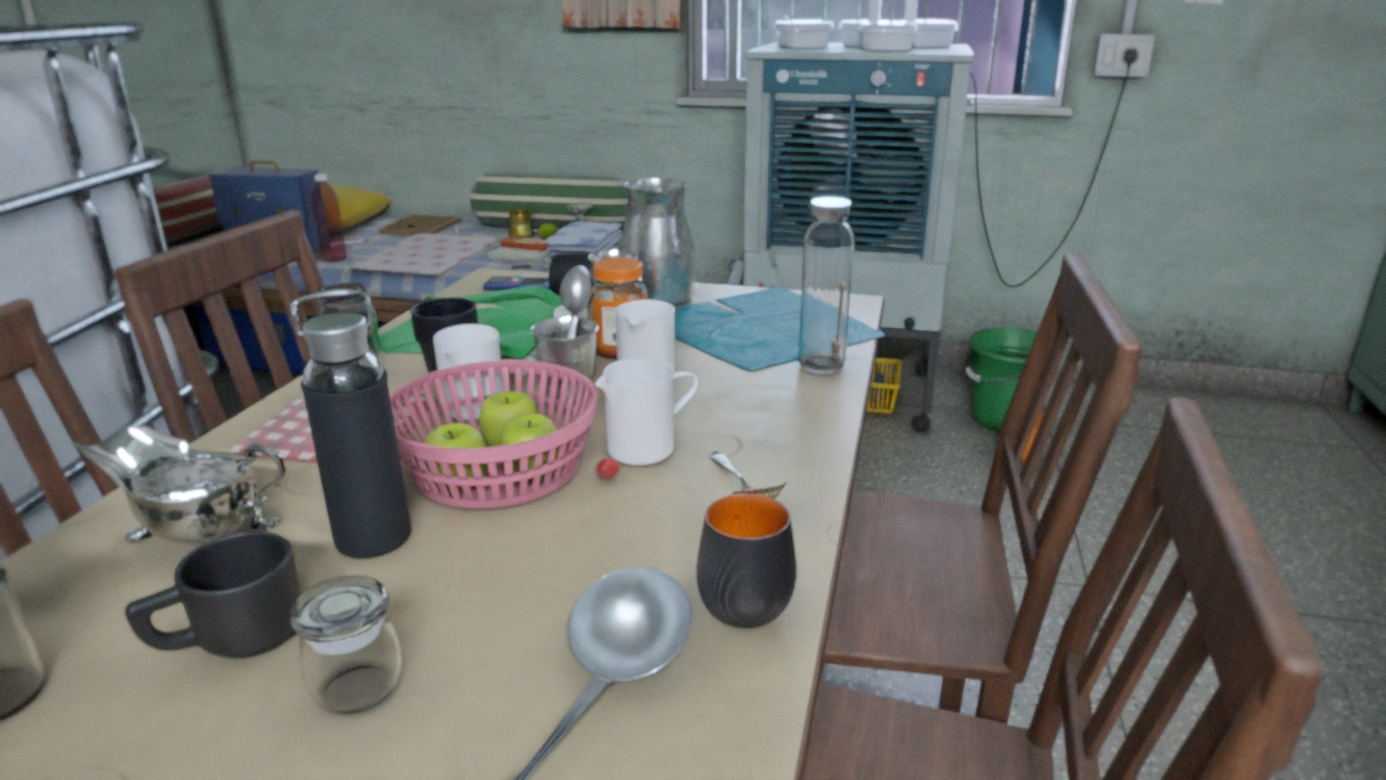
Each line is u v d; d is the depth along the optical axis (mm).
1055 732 983
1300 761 1516
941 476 2446
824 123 2365
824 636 709
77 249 1436
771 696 644
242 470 785
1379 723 1592
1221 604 592
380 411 762
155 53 3064
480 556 807
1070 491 1005
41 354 1110
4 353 1065
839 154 2480
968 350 3101
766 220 2535
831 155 2478
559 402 1010
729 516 732
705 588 695
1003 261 2958
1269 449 2575
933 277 2482
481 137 3239
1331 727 1586
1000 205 2888
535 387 1154
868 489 2385
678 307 1439
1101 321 1017
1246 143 2638
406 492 912
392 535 805
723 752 596
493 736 609
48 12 2661
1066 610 1908
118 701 638
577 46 3020
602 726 618
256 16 3264
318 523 858
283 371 1511
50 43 1325
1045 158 2798
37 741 601
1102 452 980
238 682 657
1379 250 2660
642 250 1401
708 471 949
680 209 1409
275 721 621
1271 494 2342
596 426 1049
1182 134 2673
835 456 978
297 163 3472
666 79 2991
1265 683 500
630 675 658
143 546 822
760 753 595
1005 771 964
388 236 3121
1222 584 595
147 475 826
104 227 1497
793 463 964
